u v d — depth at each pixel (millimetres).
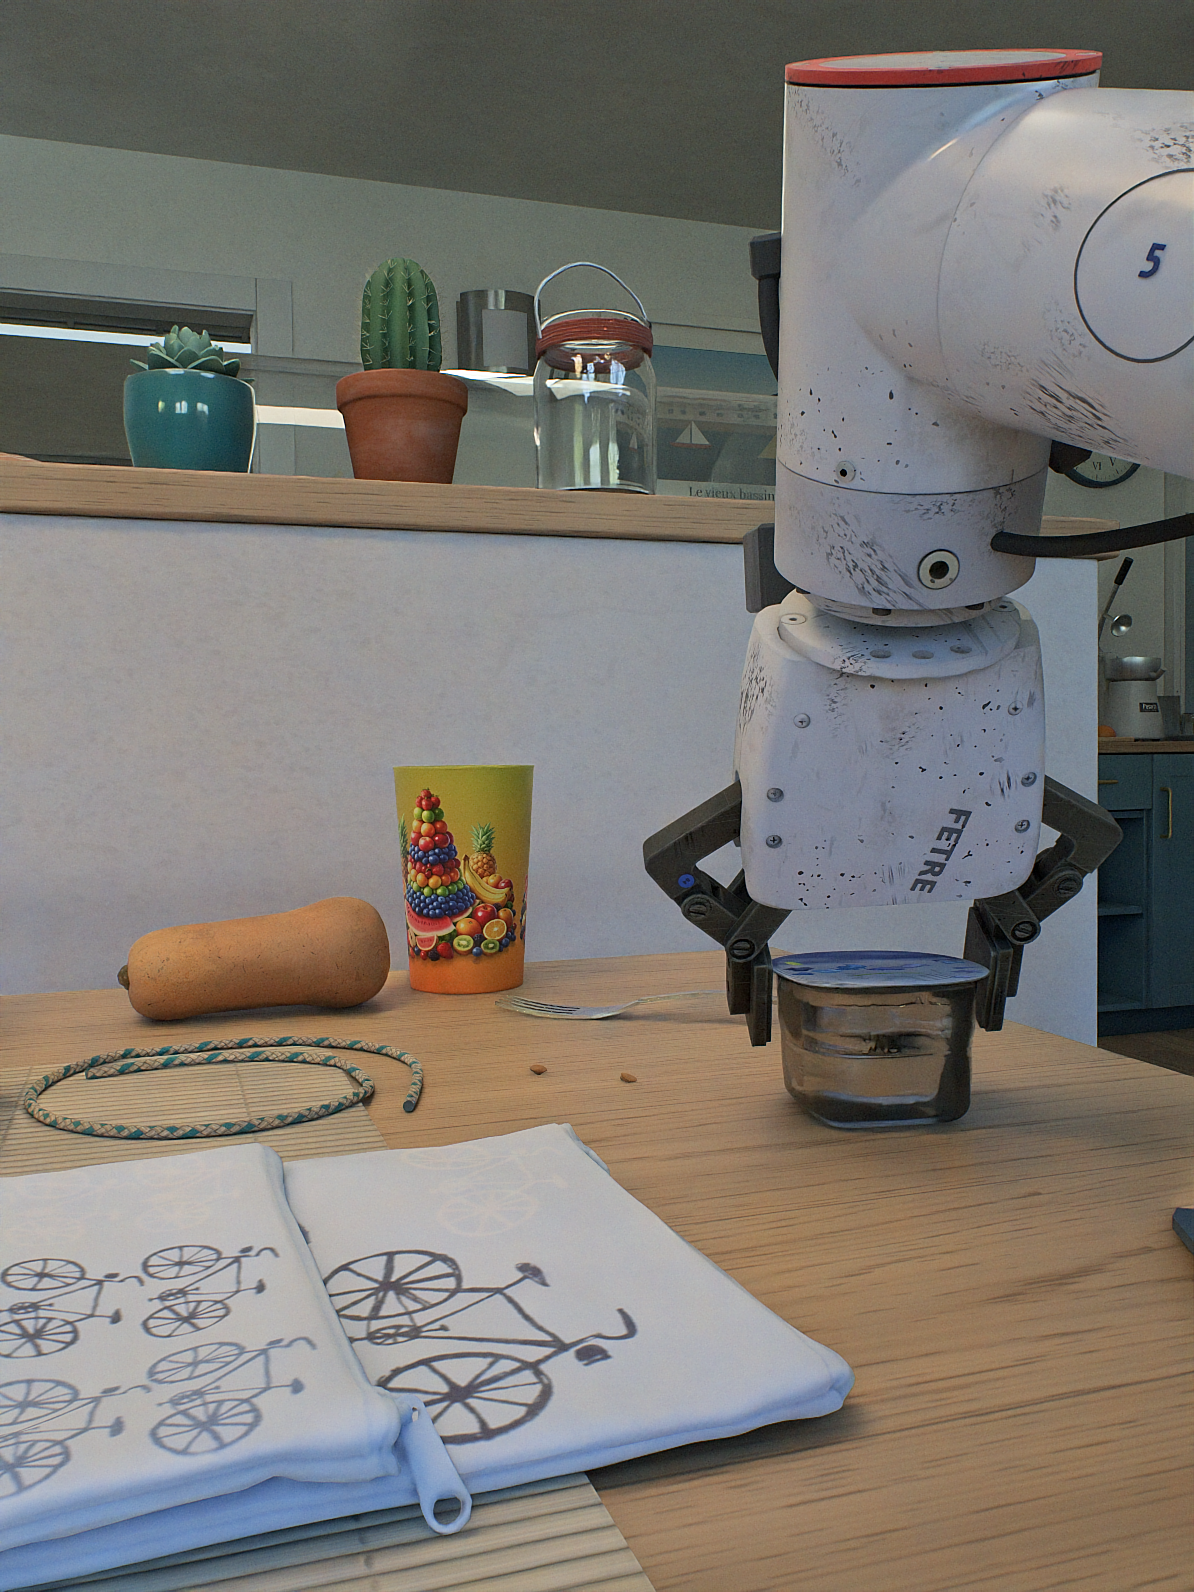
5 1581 207
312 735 860
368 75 3114
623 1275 309
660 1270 310
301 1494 224
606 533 912
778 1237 366
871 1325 310
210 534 837
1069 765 1047
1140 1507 235
